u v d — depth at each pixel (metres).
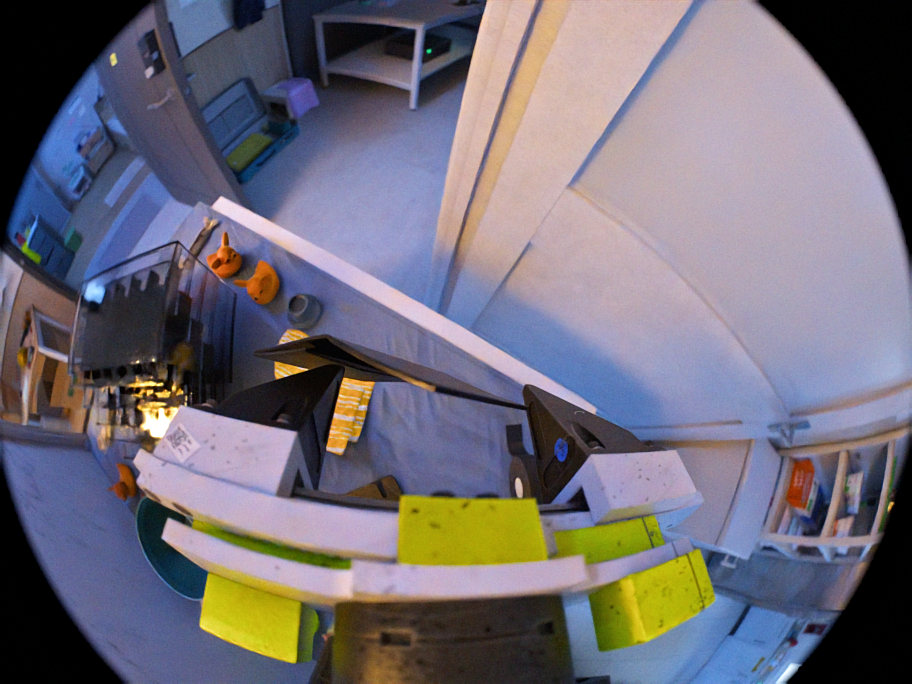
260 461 0.065
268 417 0.081
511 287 0.803
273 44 1.063
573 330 0.811
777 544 0.565
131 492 0.293
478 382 0.449
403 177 1.564
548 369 1.142
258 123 1.438
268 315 0.423
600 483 0.081
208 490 0.053
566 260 0.575
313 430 0.096
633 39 0.158
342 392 0.400
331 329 0.433
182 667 0.103
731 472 0.705
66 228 1.040
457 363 0.450
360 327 0.440
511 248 0.639
